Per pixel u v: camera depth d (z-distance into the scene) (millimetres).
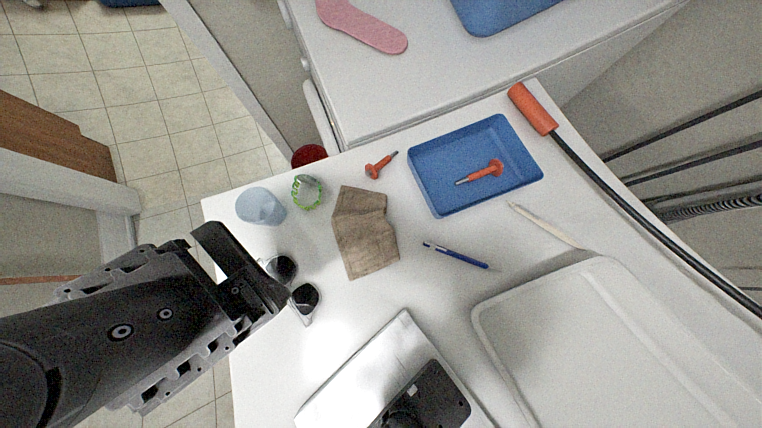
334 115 434
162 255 144
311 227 368
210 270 1319
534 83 435
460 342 319
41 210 1150
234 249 170
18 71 1656
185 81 1674
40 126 1305
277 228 368
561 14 470
